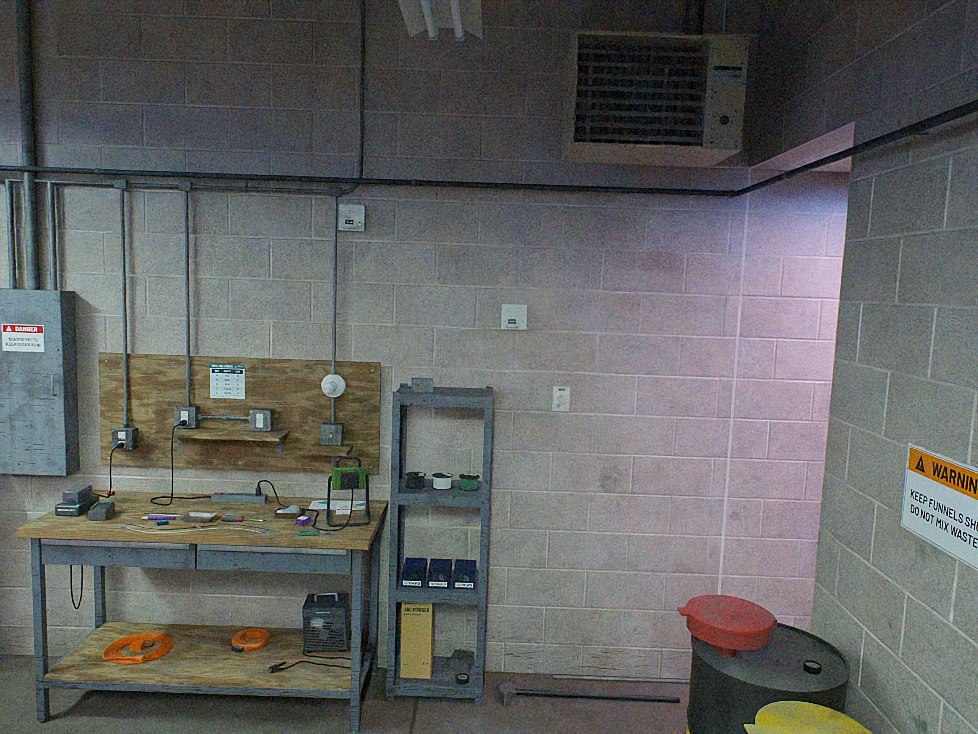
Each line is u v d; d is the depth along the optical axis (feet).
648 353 12.024
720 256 11.837
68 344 11.844
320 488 12.321
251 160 11.723
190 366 12.042
